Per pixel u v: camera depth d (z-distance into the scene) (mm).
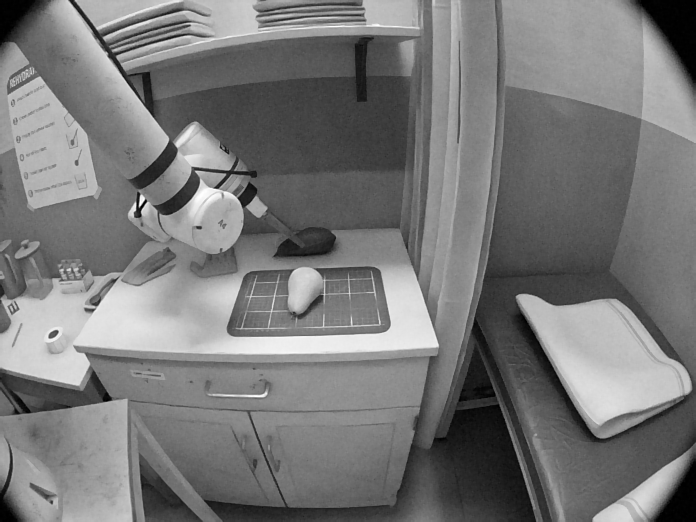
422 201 750
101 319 688
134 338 639
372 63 767
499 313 898
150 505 1045
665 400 500
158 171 454
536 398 652
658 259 797
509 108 812
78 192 907
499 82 443
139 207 577
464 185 507
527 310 800
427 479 1173
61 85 301
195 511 755
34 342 764
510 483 1096
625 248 975
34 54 250
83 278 961
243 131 852
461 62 417
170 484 663
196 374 662
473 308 667
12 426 442
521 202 953
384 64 767
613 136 821
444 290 616
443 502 1079
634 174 876
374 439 776
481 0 355
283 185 931
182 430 772
